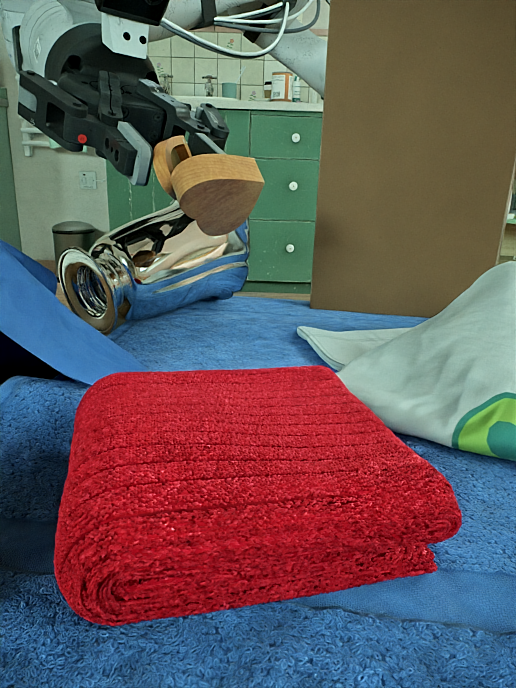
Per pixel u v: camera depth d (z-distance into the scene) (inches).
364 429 6.59
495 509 7.15
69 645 4.94
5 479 7.43
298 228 93.81
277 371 8.29
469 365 9.00
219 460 5.48
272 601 5.35
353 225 15.51
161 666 4.77
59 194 110.39
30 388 8.94
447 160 14.49
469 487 7.63
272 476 5.28
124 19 12.89
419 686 4.66
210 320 15.09
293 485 5.21
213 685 4.61
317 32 99.21
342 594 5.65
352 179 15.09
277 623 5.27
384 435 6.41
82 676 4.64
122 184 91.61
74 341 9.38
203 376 7.81
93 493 4.89
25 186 109.91
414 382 9.59
